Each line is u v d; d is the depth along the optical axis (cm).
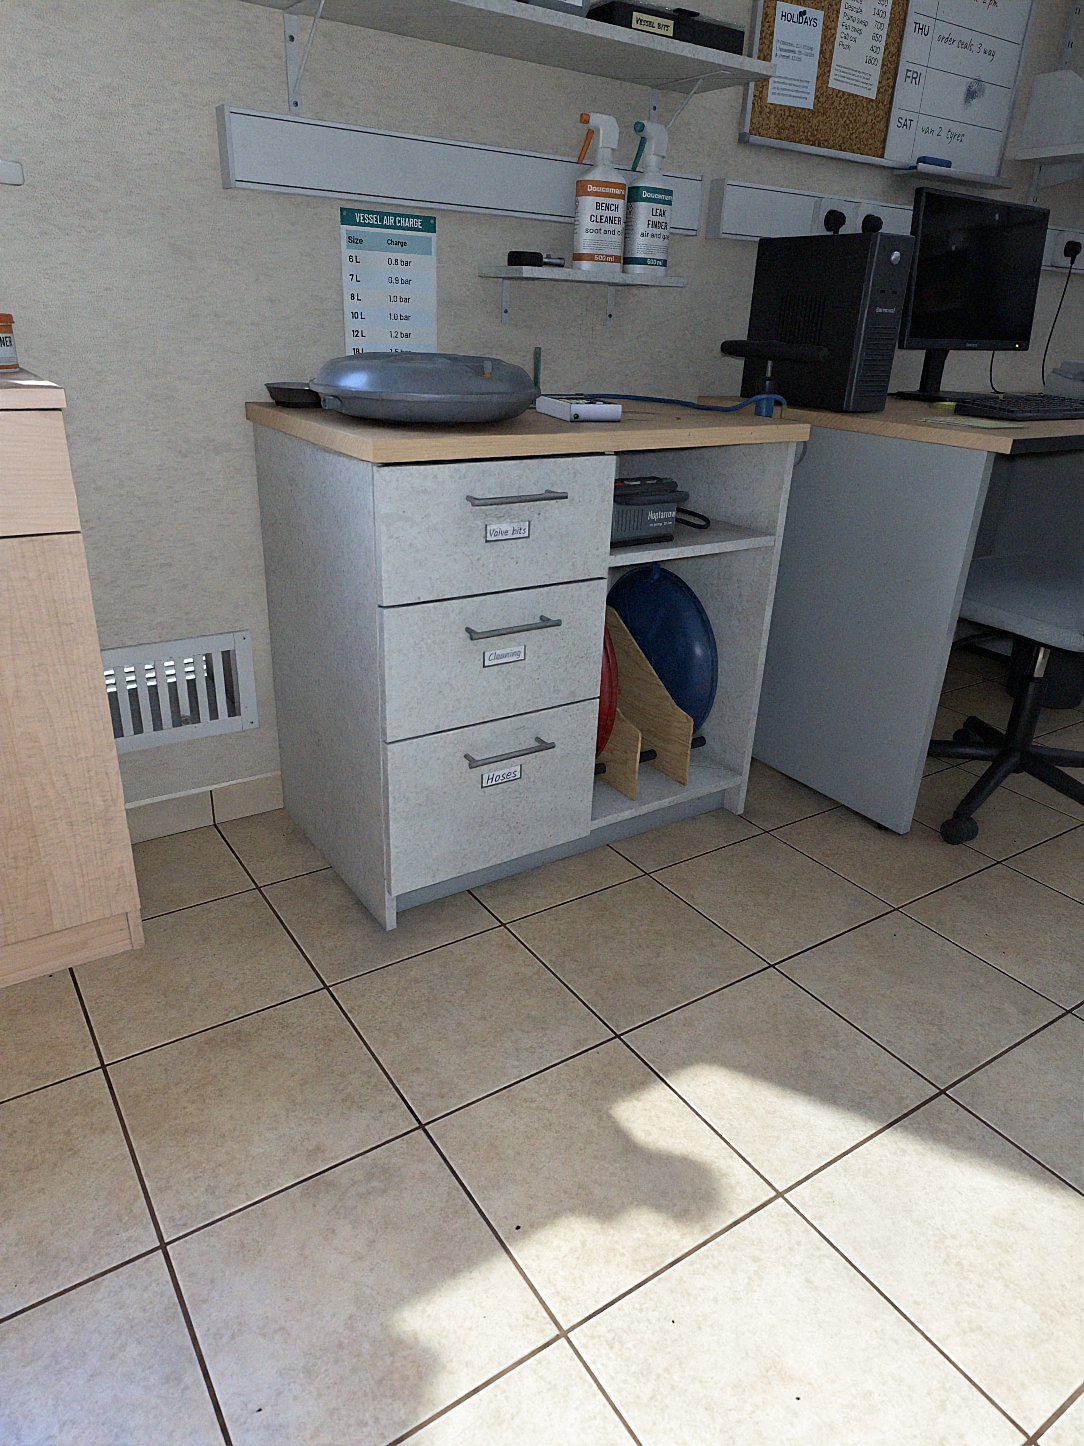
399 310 163.2
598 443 136.6
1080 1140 117.2
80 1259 97.6
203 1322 92.1
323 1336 91.3
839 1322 94.6
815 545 186.4
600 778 182.3
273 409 145.4
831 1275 99.2
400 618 129.2
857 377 174.9
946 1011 138.1
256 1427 83.9
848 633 183.9
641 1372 89.4
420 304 164.9
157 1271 96.8
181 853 168.8
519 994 137.6
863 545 177.1
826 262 175.5
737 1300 96.3
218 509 158.7
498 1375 88.7
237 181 139.9
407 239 159.7
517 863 166.1
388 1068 123.3
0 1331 90.7
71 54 127.2
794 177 199.8
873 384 177.7
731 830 184.3
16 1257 97.6
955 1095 123.1
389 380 125.2
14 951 133.7
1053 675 246.4
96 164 132.9
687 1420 85.7
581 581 144.8
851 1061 127.9
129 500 150.6
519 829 155.6
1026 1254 102.5
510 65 159.3
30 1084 118.7
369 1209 104.1
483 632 133.4
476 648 137.9
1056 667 245.3
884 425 168.1
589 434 135.1
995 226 206.4
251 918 152.0
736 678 182.4
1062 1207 108.2
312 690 156.9
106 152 133.0
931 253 196.0
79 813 129.4
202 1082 120.0
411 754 138.3
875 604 177.4
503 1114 117.1
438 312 167.5
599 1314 94.4
